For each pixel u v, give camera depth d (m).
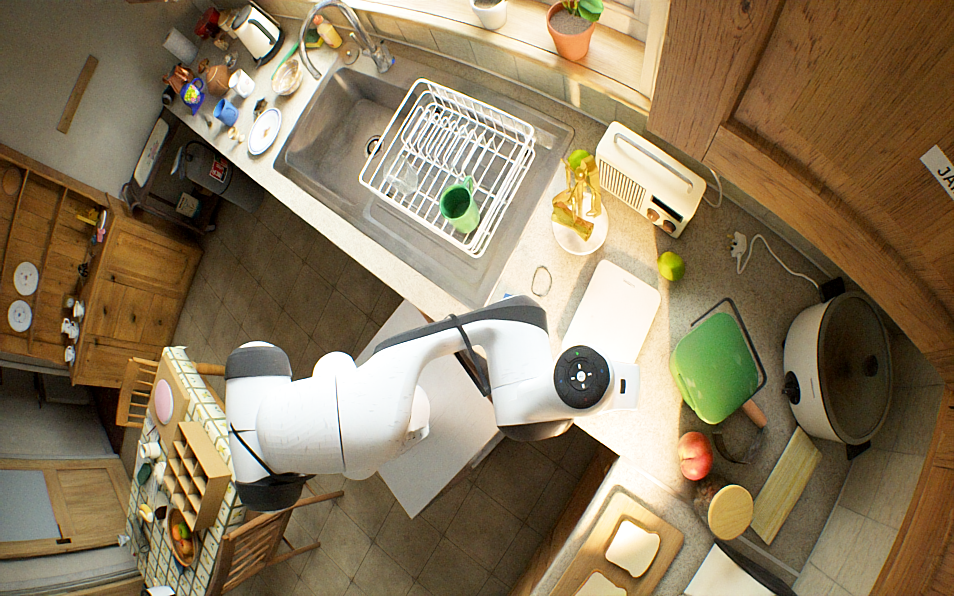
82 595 1.408
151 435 1.483
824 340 0.573
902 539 0.229
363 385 0.440
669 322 0.841
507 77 1.039
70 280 1.755
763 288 0.786
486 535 1.740
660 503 0.783
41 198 1.336
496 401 0.527
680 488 0.776
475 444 1.068
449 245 1.014
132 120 1.837
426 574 1.780
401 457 1.117
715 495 0.631
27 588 0.904
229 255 2.463
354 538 1.907
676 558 0.749
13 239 1.189
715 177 0.763
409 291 1.019
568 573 0.797
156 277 2.202
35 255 1.404
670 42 0.253
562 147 0.966
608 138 0.793
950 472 0.178
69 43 1.118
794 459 0.696
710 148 0.328
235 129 1.291
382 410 0.434
